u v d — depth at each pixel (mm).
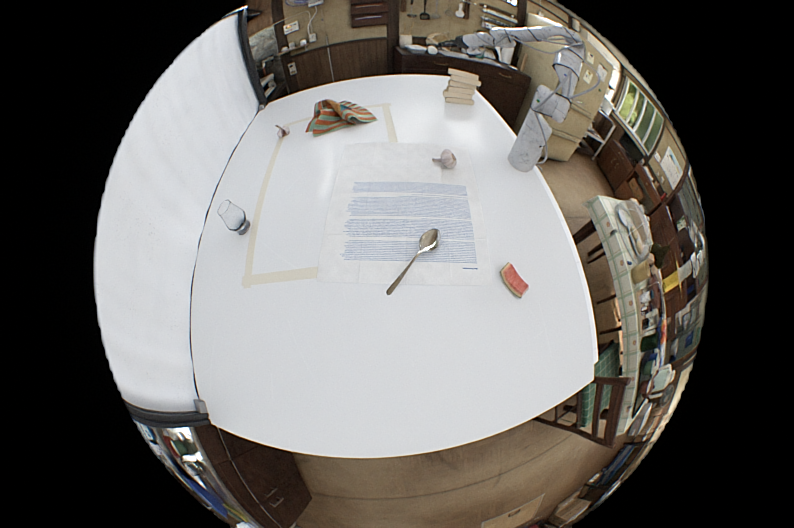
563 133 1310
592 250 1302
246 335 422
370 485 822
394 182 566
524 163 566
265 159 623
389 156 602
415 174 577
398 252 496
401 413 380
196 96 247
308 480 793
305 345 423
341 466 873
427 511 709
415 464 897
